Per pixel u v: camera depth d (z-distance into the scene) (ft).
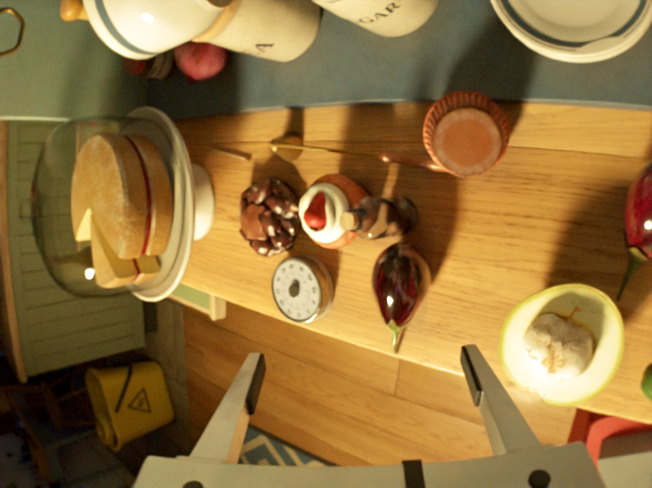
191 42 1.622
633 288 0.990
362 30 1.374
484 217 1.263
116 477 10.261
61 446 11.073
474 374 0.544
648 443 2.391
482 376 0.535
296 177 1.720
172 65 2.018
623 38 0.796
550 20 0.926
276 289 1.741
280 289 1.727
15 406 8.830
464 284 1.325
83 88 1.969
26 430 9.329
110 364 10.140
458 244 1.326
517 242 1.204
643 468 2.304
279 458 6.303
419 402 4.696
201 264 2.179
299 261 1.642
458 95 1.127
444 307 1.375
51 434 11.547
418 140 1.376
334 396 5.489
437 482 0.314
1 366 12.373
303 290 1.648
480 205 1.268
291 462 6.139
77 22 1.853
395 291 1.275
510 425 0.442
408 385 4.773
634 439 2.545
